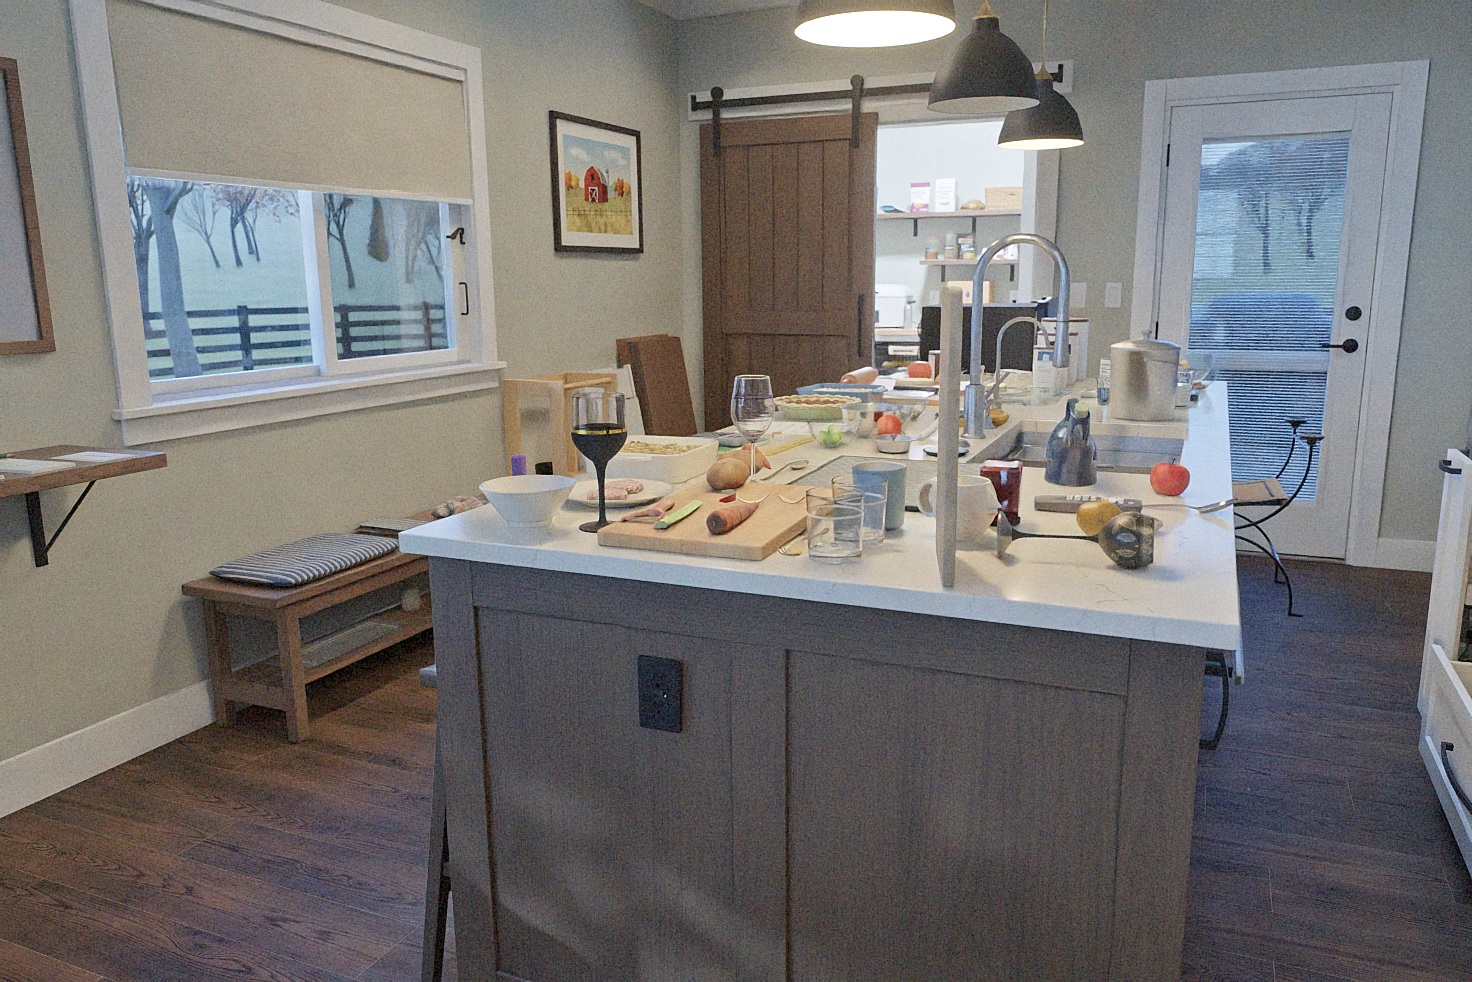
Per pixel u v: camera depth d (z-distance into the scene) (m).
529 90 4.492
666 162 5.630
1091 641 1.325
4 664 2.669
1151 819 1.336
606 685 1.644
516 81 4.407
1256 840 2.506
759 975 1.619
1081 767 1.368
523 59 4.440
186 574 3.132
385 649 3.856
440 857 1.953
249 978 2.049
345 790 2.797
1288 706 3.271
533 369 4.659
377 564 3.301
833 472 2.137
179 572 3.110
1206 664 1.585
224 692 3.174
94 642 2.884
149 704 3.036
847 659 1.472
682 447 2.224
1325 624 4.020
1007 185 7.734
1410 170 4.451
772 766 1.543
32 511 2.700
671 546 1.560
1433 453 4.620
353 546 3.342
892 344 8.291
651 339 5.414
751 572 1.462
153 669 3.054
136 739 3.004
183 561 3.119
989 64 2.501
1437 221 4.461
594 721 1.666
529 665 1.697
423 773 2.888
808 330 5.584
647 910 1.693
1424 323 4.546
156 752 3.034
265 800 2.748
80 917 2.251
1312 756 2.934
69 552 2.803
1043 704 1.373
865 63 5.283
